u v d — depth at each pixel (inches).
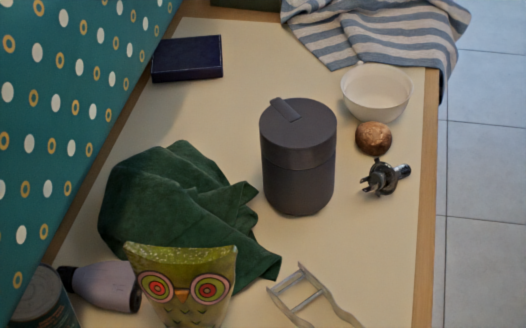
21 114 17.64
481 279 71.58
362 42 41.13
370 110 34.97
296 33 43.17
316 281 28.77
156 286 25.64
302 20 43.76
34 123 18.33
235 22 44.95
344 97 36.04
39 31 18.25
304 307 28.51
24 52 17.60
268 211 32.57
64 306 25.31
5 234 17.34
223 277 25.26
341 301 28.64
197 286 25.40
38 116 18.51
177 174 32.98
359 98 37.84
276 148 29.10
